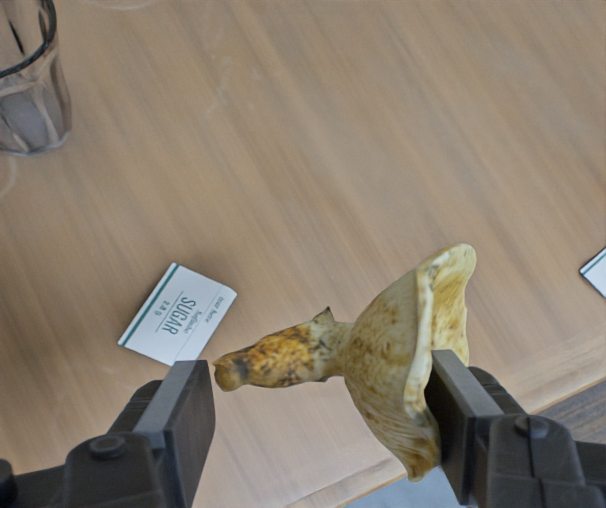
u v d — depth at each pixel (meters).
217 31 0.358
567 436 0.082
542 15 0.422
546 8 0.424
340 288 0.332
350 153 0.357
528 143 0.389
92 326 0.297
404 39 0.388
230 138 0.341
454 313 0.134
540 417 0.088
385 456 0.313
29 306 0.293
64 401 0.285
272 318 0.319
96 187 0.316
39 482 0.081
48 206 0.307
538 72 0.407
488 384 0.112
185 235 0.320
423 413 0.097
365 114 0.366
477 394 0.099
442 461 0.110
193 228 0.322
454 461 0.101
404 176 0.361
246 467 0.296
